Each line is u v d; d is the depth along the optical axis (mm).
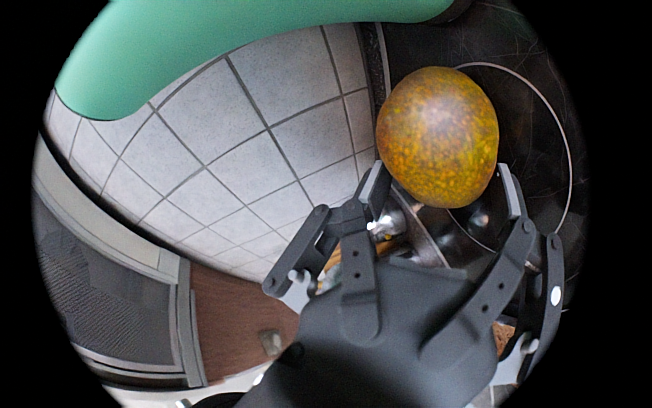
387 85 139
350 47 135
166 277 225
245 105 158
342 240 68
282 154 223
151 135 133
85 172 93
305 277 77
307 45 126
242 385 900
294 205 308
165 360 122
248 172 225
